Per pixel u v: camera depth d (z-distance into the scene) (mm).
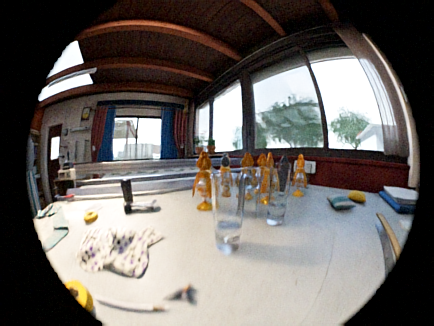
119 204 322
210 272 131
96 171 381
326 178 600
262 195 515
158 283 90
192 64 1306
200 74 1469
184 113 2145
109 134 1410
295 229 227
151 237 194
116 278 60
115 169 466
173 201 434
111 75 860
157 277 100
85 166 326
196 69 1409
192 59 1185
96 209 223
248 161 481
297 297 58
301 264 118
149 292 67
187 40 783
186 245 194
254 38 760
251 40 804
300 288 71
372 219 108
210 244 204
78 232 87
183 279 110
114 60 568
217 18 470
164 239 202
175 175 724
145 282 82
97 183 393
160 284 89
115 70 810
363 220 135
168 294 75
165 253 160
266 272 123
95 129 1144
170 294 73
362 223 128
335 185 539
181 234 230
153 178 633
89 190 285
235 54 993
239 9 325
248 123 1221
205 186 360
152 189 502
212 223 290
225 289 98
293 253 151
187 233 237
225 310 62
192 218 312
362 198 217
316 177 666
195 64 1316
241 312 57
